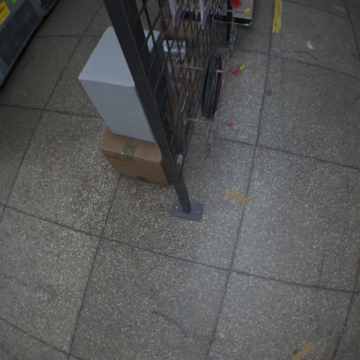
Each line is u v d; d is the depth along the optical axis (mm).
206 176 1429
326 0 1770
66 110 1656
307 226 1294
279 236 1297
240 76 1593
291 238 1287
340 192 1322
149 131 1089
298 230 1294
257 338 1162
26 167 1568
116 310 1273
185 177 1440
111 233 1393
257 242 1301
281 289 1220
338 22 1680
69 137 1593
